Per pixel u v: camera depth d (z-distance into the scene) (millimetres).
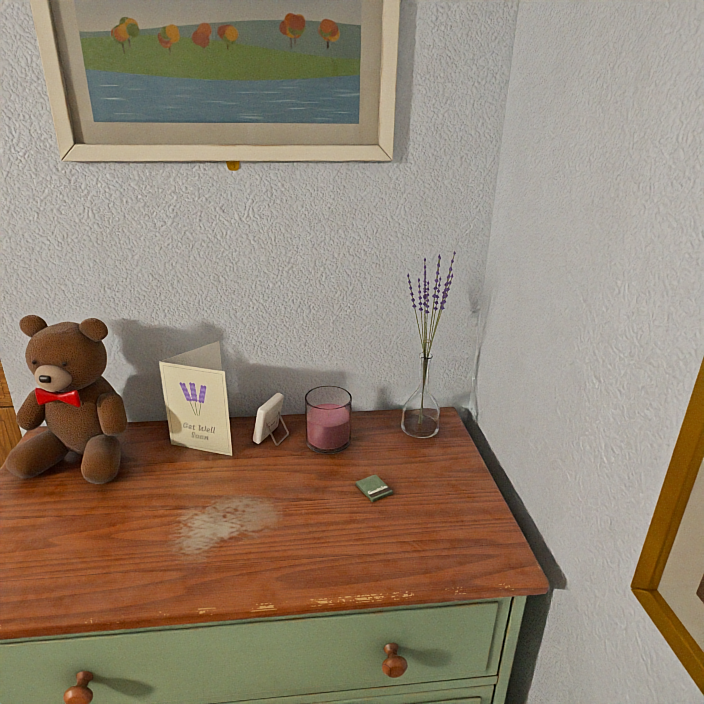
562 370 743
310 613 701
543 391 800
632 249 585
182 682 748
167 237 924
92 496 862
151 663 726
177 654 724
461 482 903
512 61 864
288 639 734
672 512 511
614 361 624
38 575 725
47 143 845
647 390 569
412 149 907
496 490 887
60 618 668
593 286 661
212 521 817
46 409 899
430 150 911
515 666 939
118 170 872
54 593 700
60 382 835
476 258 999
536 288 810
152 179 883
